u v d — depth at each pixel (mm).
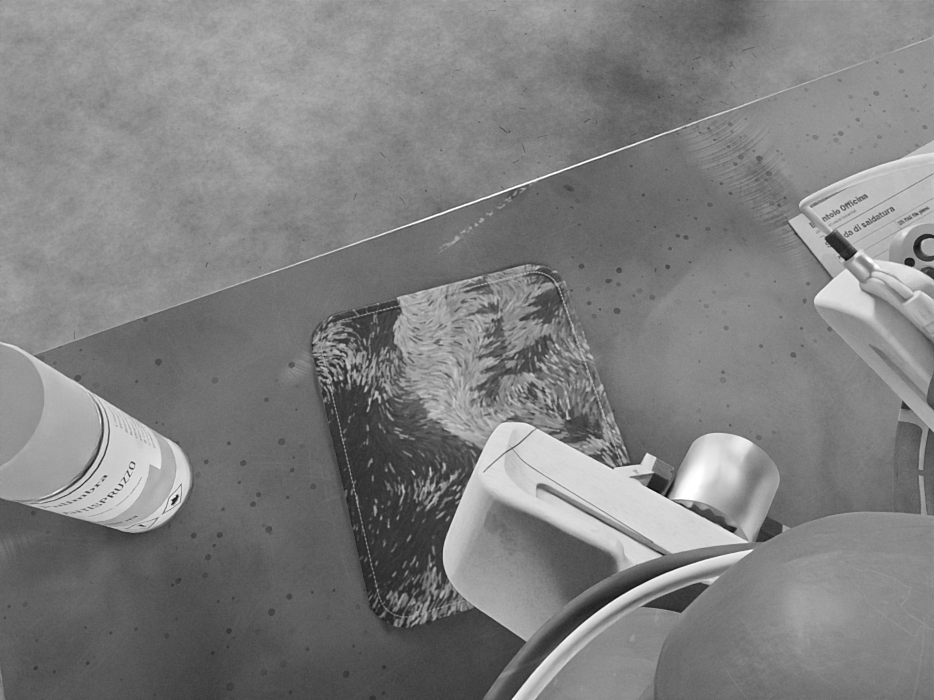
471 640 512
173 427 556
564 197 621
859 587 85
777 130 644
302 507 539
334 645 510
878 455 556
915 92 658
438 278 597
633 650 231
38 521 534
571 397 566
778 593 90
